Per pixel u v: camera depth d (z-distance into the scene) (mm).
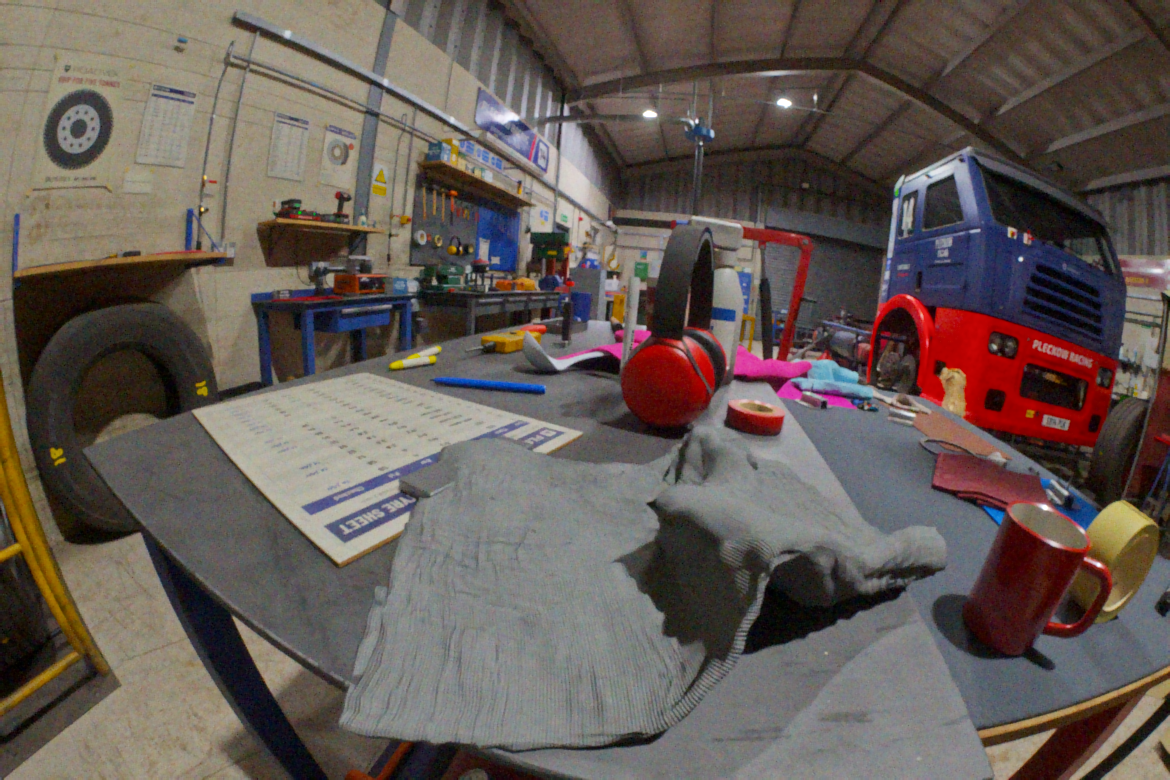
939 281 2927
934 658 120
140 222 1124
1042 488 403
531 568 181
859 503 422
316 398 379
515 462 268
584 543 203
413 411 371
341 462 255
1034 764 305
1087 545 143
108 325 927
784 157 9601
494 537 196
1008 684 149
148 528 144
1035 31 1788
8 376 569
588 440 353
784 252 10456
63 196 675
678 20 4304
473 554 185
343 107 2176
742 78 6087
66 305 832
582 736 100
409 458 276
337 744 687
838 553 126
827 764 87
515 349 727
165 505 167
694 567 154
